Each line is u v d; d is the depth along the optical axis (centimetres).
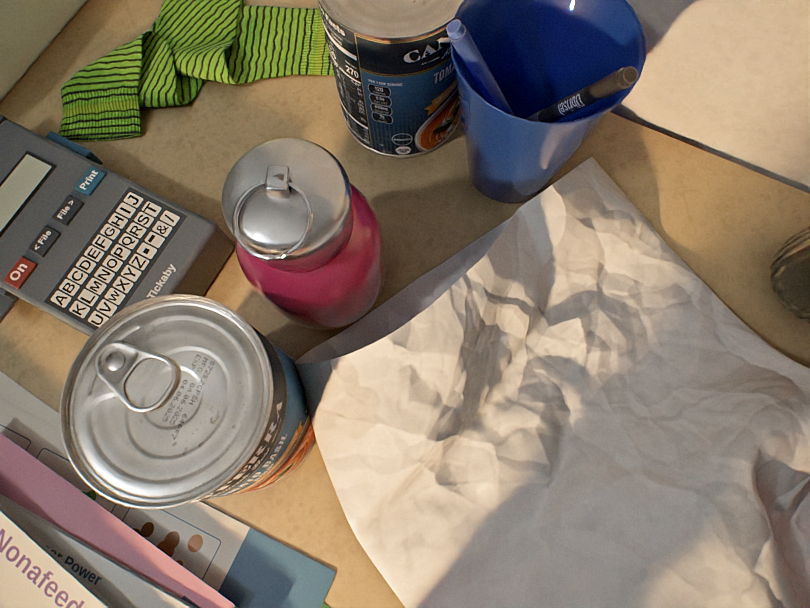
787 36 28.8
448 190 37.2
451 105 34.9
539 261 33.0
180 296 23.5
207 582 30.2
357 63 29.8
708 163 37.5
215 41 40.2
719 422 28.7
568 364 33.3
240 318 23.3
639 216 35.2
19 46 39.0
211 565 30.5
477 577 29.7
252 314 34.9
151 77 39.0
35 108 39.8
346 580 30.3
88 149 35.3
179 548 30.8
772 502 28.8
